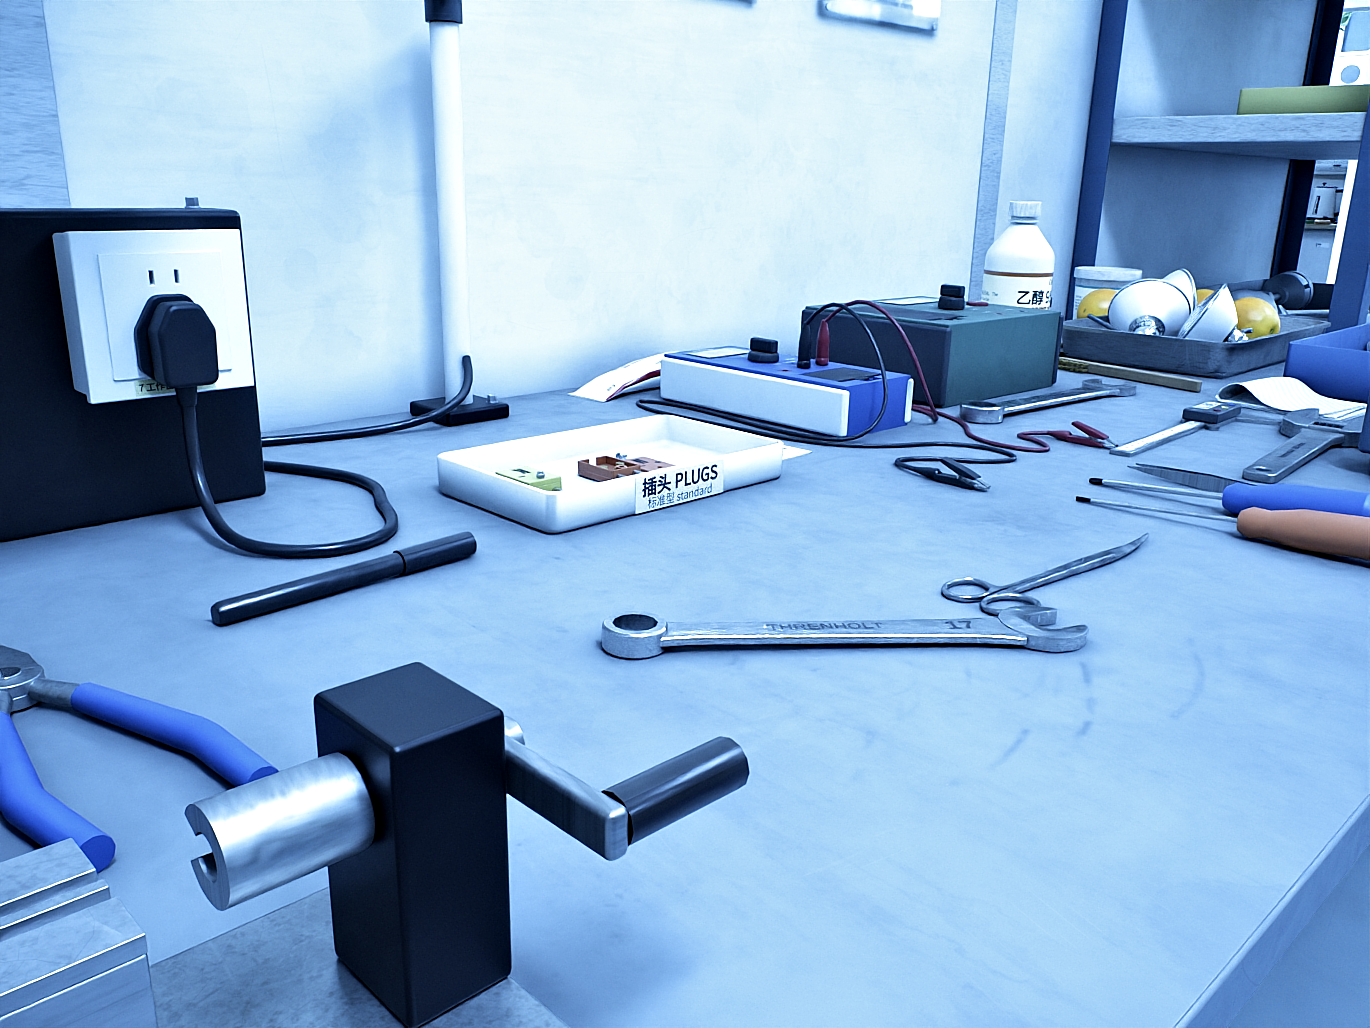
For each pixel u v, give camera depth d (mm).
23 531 593
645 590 542
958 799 364
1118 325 1356
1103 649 485
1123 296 1343
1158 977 284
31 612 498
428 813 233
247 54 782
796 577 564
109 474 617
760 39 1126
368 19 837
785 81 1164
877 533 638
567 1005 270
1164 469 774
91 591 524
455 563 573
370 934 249
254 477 676
